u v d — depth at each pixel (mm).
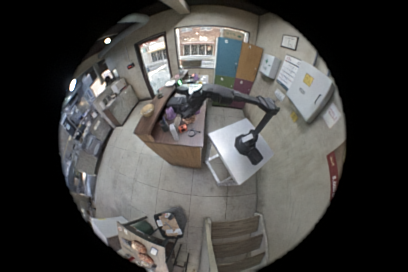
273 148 1002
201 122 793
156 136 712
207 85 275
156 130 747
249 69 1241
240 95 286
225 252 388
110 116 1528
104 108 1282
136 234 312
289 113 678
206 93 275
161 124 658
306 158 405
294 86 434
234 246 442
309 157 367
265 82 1079
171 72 1815
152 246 260
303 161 439
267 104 301
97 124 1236
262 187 1069
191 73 1868
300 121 512
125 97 1822
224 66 1305
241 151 647
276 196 692
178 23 631
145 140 675
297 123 560
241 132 754
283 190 614
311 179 273
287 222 289
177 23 627
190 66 1812
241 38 736
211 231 738
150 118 654
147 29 564
